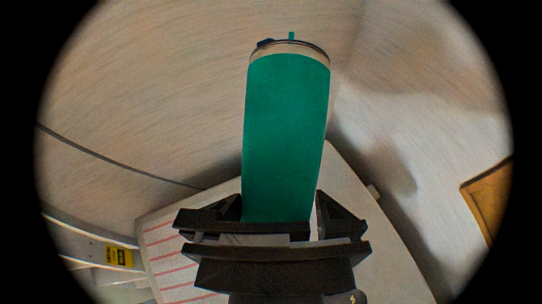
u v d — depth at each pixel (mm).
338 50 284
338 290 55
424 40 152
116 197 335
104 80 140
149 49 148
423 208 280
